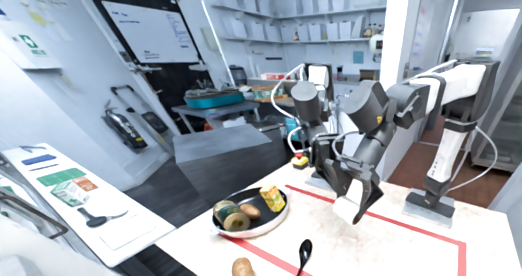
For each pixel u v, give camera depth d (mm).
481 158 2552
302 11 3749
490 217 695
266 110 3145
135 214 863
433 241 601
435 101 353
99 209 890
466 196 2147
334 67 4174
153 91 2737
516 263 538
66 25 1862
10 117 1492
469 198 2117
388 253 563
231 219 562
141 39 2484
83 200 921
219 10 3152
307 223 663
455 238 612
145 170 2415
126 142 2174
